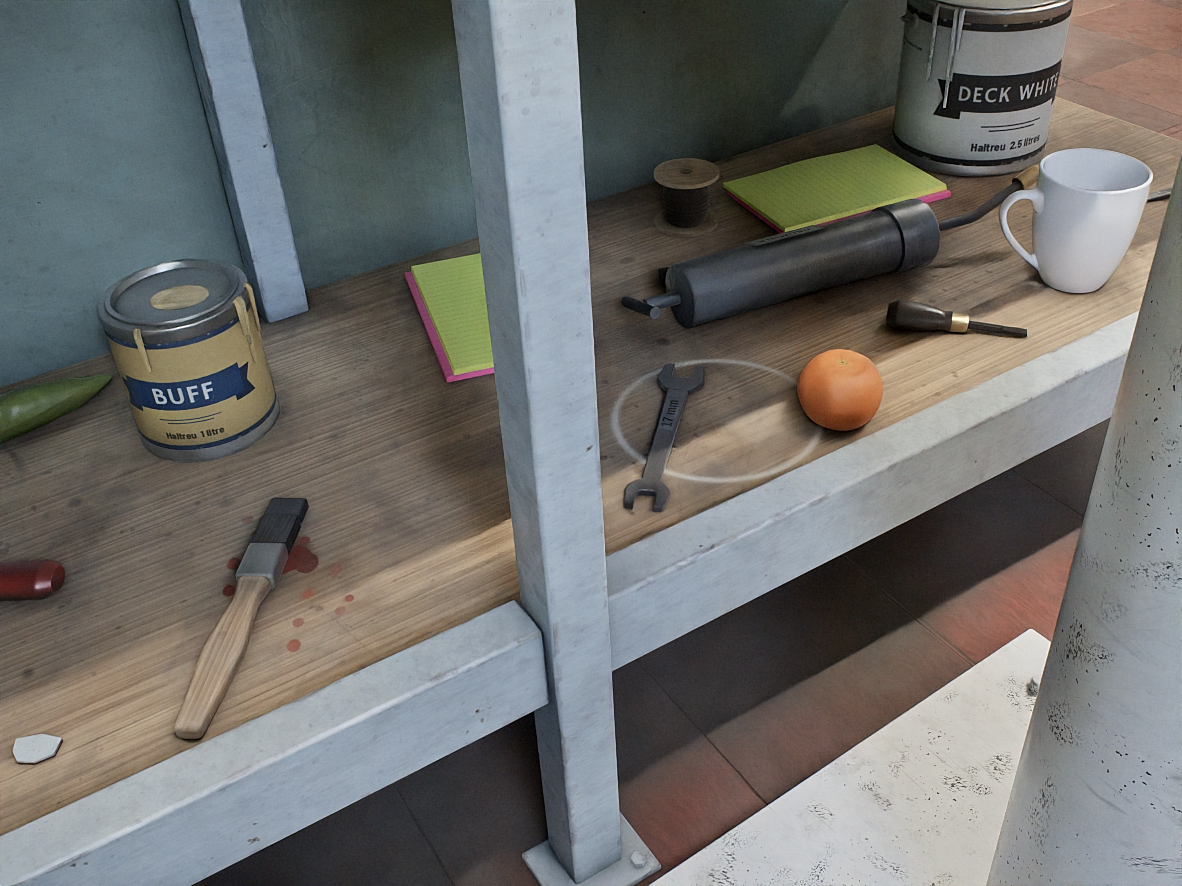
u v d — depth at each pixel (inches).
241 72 36.90
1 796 25.86
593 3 44.64
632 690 38.85
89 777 26.16
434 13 41.44
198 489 34.28
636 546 29.52
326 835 34.93
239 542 32.31
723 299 39.08
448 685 26.49
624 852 33.72
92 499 34.13
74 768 26.38
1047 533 44.06
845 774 35.20
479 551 31.58
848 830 33.66
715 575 29.89
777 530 30.38
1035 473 46.89
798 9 50.07
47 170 37.13
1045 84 47.03
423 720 26.62
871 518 32.50
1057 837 24.19
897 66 54.88
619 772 36.26
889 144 51.72
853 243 40.51
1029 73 46.27
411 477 34.28
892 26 53.46
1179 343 17.69
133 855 23.89
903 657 39.48
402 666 26.64
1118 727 21.49
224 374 34.15
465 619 29.56
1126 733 21.39
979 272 42.35
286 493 33.95
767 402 36.49
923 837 33.37
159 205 39.57
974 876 32.33
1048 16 45.15
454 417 36.60
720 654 39.95
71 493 34.40
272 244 40.32
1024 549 43.42
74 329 40.10
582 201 21.34
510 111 19.62
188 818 24.21
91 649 29.31
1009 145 47.94
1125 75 80.66
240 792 24.64
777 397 36.68
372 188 43.50
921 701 37.95
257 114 37.83
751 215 46.80
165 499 33.98
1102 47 85.24
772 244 40.00
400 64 41.69
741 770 36.12
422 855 34.24
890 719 37.42
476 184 21.50
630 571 28.80
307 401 37.68
